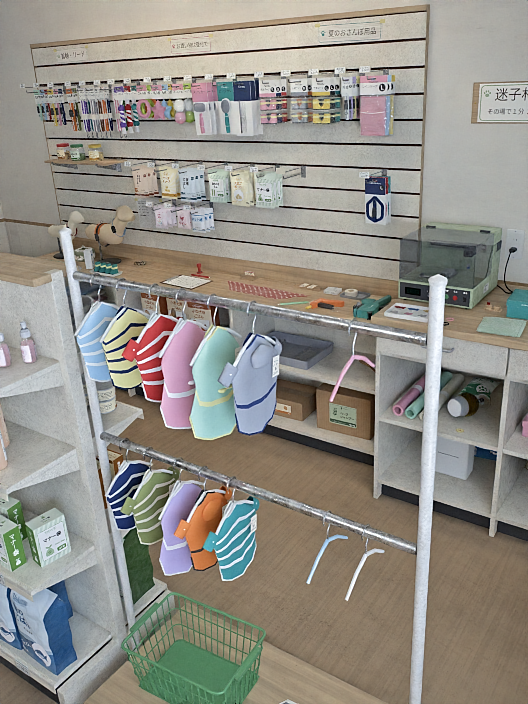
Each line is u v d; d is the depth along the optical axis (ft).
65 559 6.272
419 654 4.525
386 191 9.355
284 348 11.139
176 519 5.403
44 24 12.313
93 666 6.617
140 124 11.756
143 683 6.386
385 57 8.907
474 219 9.072
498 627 7.212
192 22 10.497
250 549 5.421
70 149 12.713
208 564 5.496
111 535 6.627
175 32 10.627
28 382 5.456
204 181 11.461
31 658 6.660
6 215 15.049
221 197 10.936
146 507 5.571
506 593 7.659
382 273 10.081
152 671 6.509
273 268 11.207
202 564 5.408
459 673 6.701
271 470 10.240
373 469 10.121
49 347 5.722
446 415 8.867
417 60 8.686
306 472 10.141
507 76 8.213
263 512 9.289
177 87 11.018
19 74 13.171
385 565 8.190
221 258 11.780
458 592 7.714
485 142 8.636
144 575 7.357
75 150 12.925
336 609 7.573
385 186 9.333
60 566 6.185
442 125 8.870
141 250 12.857
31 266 5.559
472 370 7.913
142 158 12.083
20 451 6.016
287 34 9.585
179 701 6.183
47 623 6.232
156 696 6.257
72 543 6.481
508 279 9.098
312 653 7.026
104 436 5.746
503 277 9.128
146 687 6.343
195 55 10.660
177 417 4.816
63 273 5.418
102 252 13.520
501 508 8.569
